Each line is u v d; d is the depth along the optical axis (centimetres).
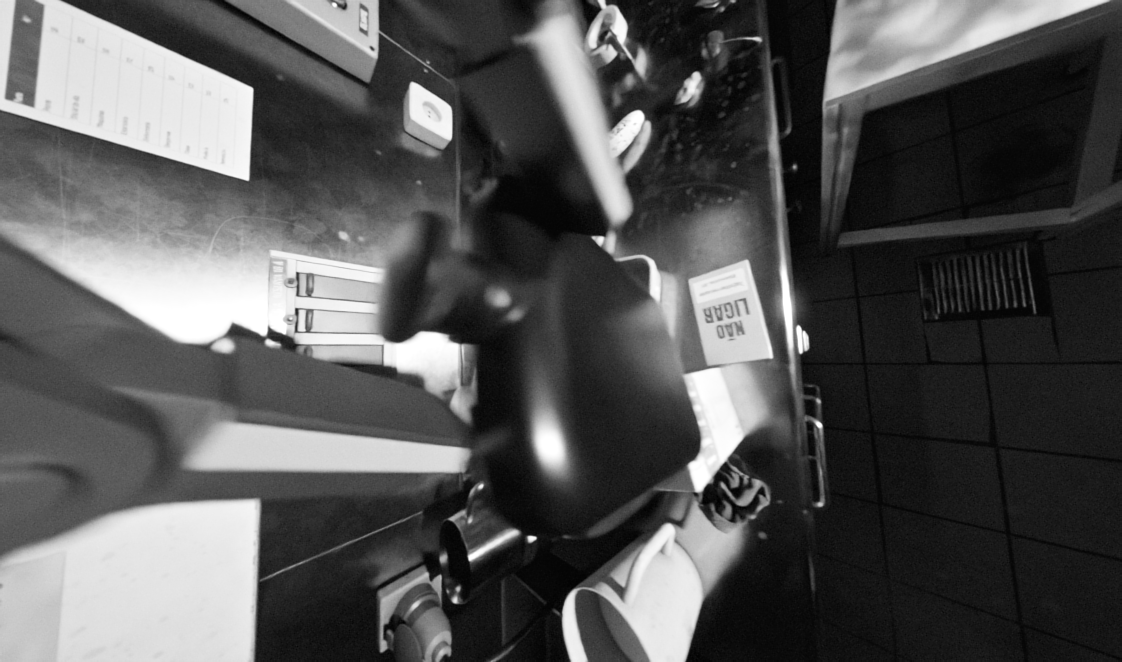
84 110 31.3
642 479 6.5
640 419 7.4
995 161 71.7
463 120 65.0
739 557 32.4
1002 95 71.3
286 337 36.9
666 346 13.2
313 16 42.0
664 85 40.2
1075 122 64.7
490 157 69.9
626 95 44.6
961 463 74.3
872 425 85.5
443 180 62.6
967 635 73.0
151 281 34.0
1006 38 25.5
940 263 77.4
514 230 6.1
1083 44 58.1
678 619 28.8
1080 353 63.6
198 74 37.5
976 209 73.6
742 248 32.9
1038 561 66.5
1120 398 60.5
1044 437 66.3
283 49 44.4
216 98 38.5
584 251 8.5
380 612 45.8
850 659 87.5
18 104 28.6
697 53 37.1
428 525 55.1
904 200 82.2
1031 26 24.5
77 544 22.7
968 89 74.9
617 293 9.8
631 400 7.3
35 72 29.4
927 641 77.4
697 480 20.6
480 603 61.8
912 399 80.2
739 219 33.2
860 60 31.7
